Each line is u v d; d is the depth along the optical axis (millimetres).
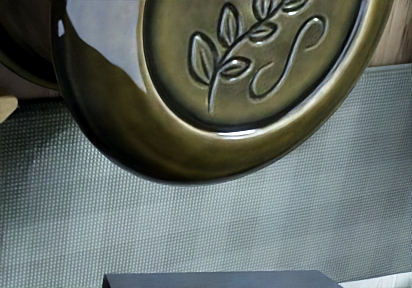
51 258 394
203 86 298
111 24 272
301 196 458
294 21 307
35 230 384
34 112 364
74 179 385
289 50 311
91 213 396
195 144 303
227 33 295
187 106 297
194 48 290
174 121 295
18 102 357
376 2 321
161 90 290
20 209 377
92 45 274
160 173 307
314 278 64
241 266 455
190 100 297
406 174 494
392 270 518
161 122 293
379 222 497
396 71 461
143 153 298
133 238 413
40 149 371
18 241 382
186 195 420
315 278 64
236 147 313
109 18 271
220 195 430
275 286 62
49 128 370
